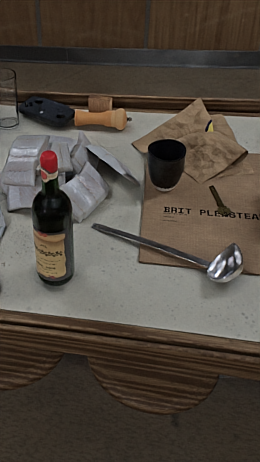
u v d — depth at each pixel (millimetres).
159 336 1030
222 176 1355
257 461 1604
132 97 1601
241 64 3240
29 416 1726
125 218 1269
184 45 3231
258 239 1193
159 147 1320
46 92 1644
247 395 1745
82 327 1053
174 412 1259
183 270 1145
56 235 1032
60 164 1275
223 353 1006
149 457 1621
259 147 1441
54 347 1077
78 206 1259
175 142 1306
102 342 1041
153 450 1634
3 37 3402
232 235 1205
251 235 1203
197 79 3186
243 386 1767
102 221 1265
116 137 1511
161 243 1198
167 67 3312
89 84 3217
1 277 1156
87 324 1057
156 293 1104
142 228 1235
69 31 3302
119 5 3158
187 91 3096
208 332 1032
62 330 1064
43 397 1769
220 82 3146
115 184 1362
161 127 1475
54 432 1686
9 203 1303
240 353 1008
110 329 1046
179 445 1642
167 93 3093
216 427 1676
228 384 1774
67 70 3357
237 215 1251
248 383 1774
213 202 1287
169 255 1171
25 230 1257
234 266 1130
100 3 3171
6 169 1290
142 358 1047
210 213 1260
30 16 3291
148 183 1350
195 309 1071
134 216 1272
